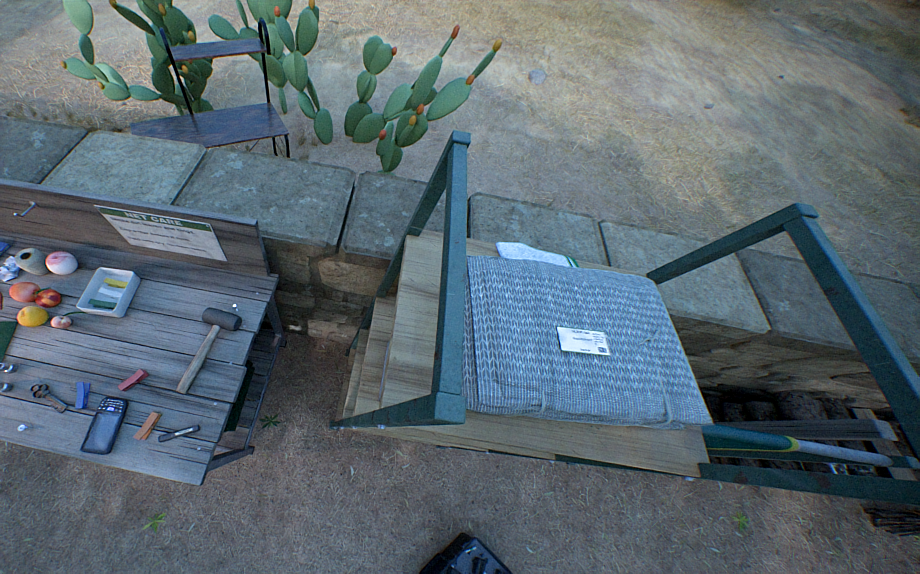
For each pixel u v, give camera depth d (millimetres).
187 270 1052
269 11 2286
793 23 5573
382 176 1068
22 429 785
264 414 1661
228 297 1017
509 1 4519
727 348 1070
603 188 2685
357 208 981
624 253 982
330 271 1051
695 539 1507
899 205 2968
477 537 1464
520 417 535
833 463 770
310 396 1721
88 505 1414
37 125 1073
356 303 1264
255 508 1462
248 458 1560
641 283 555
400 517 1484
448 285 348
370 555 1406
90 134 1074
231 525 1423
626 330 498
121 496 1442
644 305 530
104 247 1066
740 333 909
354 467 1574
